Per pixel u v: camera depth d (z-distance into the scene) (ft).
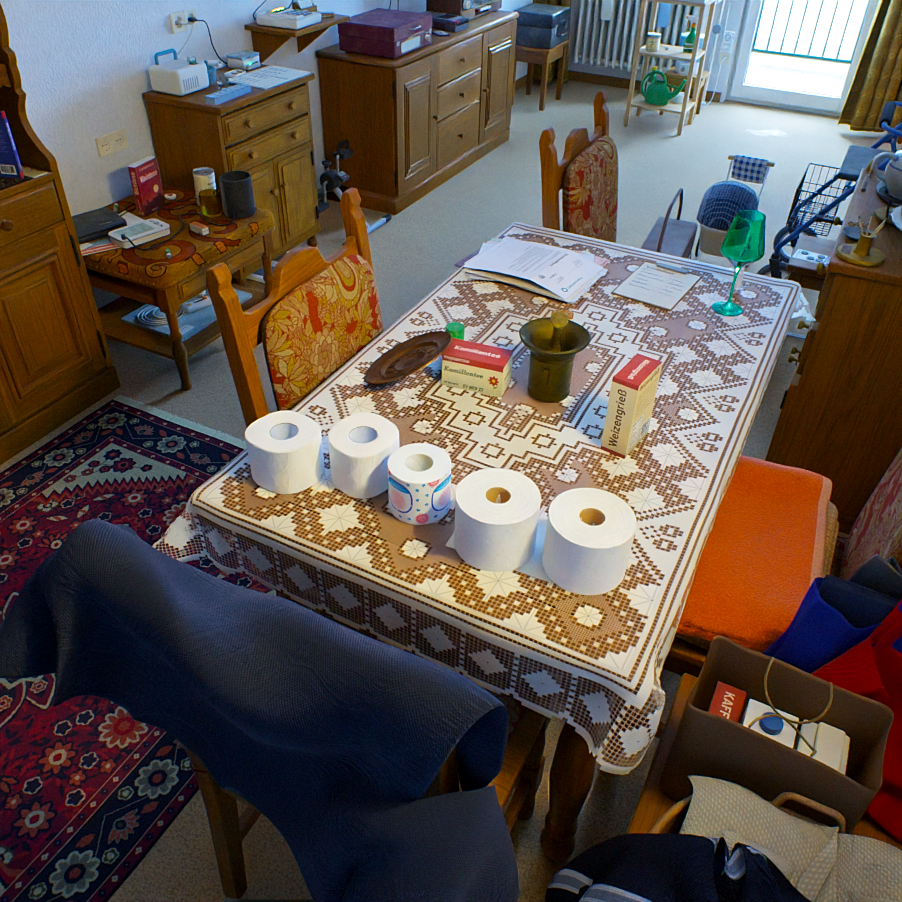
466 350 5.318
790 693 4.068
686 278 6.718
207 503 4.471
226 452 8.735
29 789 5.722
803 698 4.038
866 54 17.302
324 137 13.806
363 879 2.764
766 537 5.297
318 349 5.580
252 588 7.230
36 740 6.020
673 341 5.942
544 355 5.053
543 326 5.268
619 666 3.649
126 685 3.373
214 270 4.905
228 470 4.692
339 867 2.810
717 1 18.141
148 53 10.163
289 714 2.753
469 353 5.289
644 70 18.194
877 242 6.897
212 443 8.852
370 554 4.189
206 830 5.535
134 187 9.546
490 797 2.928
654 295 6.469
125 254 8.940
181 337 9.241
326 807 3.002
